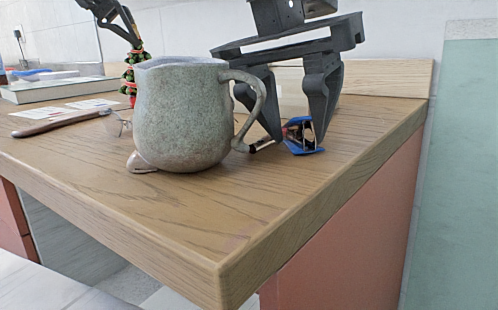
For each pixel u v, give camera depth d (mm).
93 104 688
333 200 278
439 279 661
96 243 749
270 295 231
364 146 339
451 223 614
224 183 268
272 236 204
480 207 575
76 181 287
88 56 1270
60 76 1164
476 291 621
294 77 447
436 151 594
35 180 323
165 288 735
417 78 563
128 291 736
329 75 305
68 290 312
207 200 240
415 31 559
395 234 536
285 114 474
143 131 265
